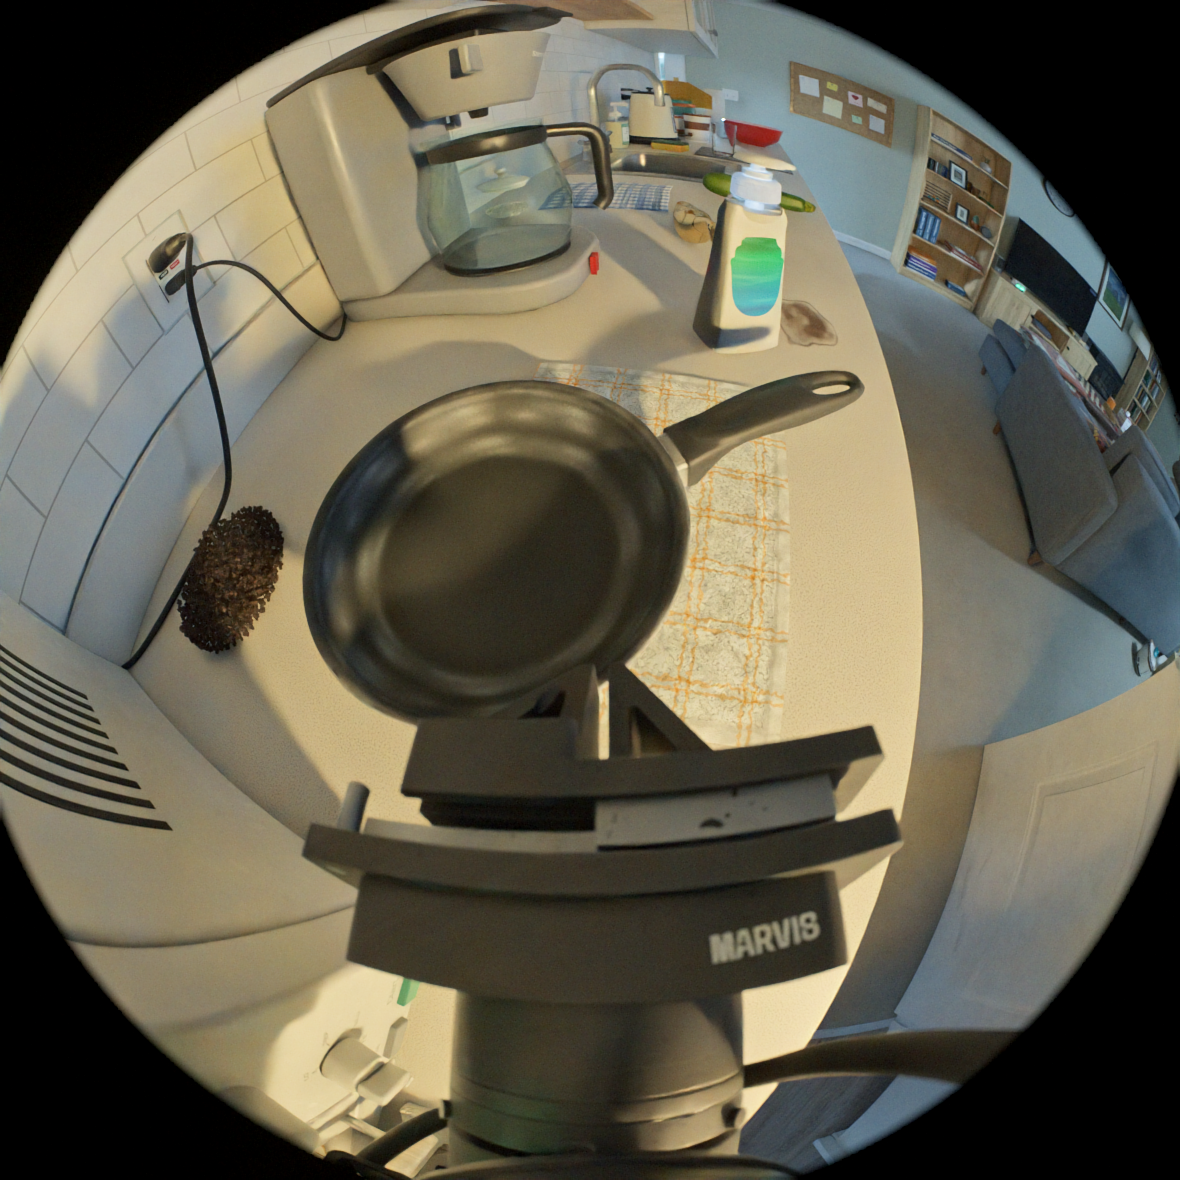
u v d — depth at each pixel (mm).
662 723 106
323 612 208
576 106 630
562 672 209
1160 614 546
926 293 1999
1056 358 969
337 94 117
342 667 190
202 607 247
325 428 319
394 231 299
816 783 64
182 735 204
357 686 185
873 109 907
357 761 211
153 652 250
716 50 602
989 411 1477
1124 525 571
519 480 265
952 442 1389
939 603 1125
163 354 218
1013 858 550
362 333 380
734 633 221
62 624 169
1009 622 1061
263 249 266
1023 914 381
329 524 230
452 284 335
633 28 346
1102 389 1332
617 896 55
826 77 819
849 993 682
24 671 66
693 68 1223
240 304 281
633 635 191
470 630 228
